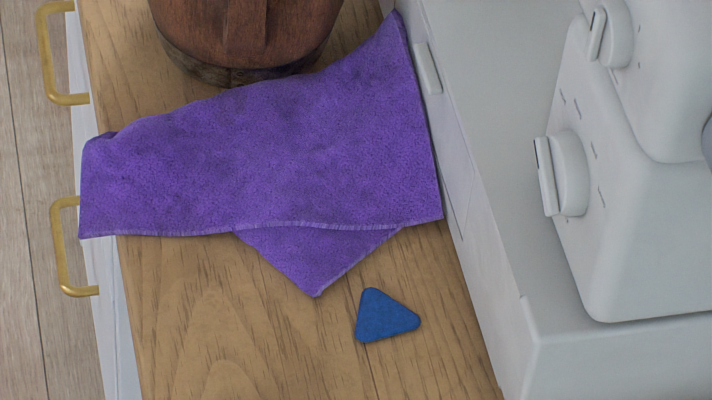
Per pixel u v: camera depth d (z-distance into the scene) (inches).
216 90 46.14
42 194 82.34
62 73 87.18
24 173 83.05
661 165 34.21
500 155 40.67
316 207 43.23
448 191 43.17
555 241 39.20
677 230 35.62
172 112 44.76
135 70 46.38
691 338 38.53
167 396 40.17
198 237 43.07
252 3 41.85
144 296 41.86
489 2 43.80
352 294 42.32
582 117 36.39
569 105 37.10
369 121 44.76
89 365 76.61
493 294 40.24
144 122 44.24
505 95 41.87
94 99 46.29
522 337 38.36
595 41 34.21
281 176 43.54
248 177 43.61
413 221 43.35
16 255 80.03
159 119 44.38
